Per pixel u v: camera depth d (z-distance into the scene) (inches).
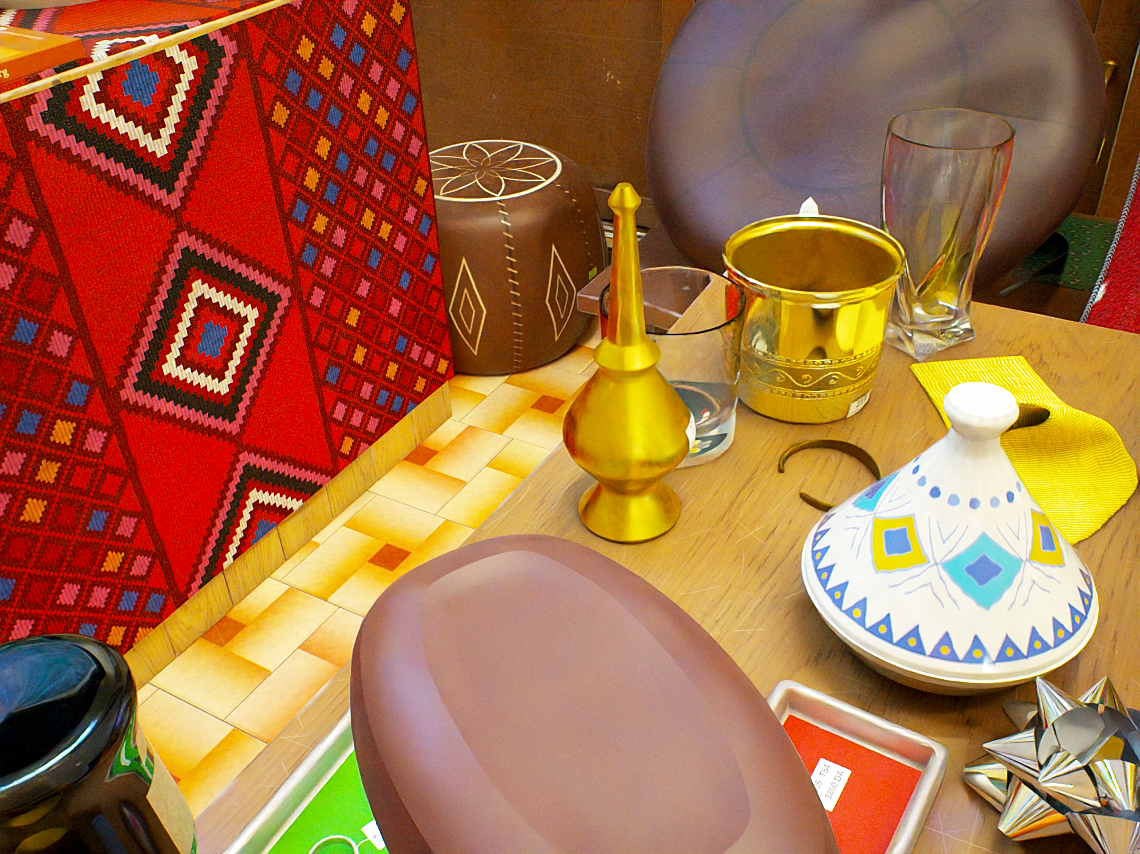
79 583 43.59
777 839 6.33
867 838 16.50
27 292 38.16
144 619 47.14
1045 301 50.15
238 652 50.18
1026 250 44.35
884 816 16.80
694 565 21.95
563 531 22.98
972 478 17.55
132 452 44.16
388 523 57.40
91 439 42.23
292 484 53.58
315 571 54.53
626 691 7.29
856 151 45.26
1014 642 17.50
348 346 54.67
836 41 46.20
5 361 38.09
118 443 43.40
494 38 75.88
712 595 21.21
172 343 44.48
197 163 43.22
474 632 7.79
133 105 40.00
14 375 38.56
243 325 47.77
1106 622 20.20
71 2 44.86
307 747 18.58
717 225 47.29
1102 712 17.32
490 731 7.04
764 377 25.35
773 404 25.69
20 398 39.04
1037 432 23.37
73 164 38.43
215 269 45.57
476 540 22.86
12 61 36.20
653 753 6.87
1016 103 43.47
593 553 8.51
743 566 21.86
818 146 46.32
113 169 39.90
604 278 53.88
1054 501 22.93
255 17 43.99
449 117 81.52
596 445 21.15
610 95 73.61
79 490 42.31
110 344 41.87
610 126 74.88
